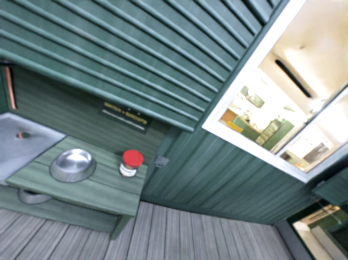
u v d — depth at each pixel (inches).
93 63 15.05
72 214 25.64
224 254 40.97
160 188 40.53
